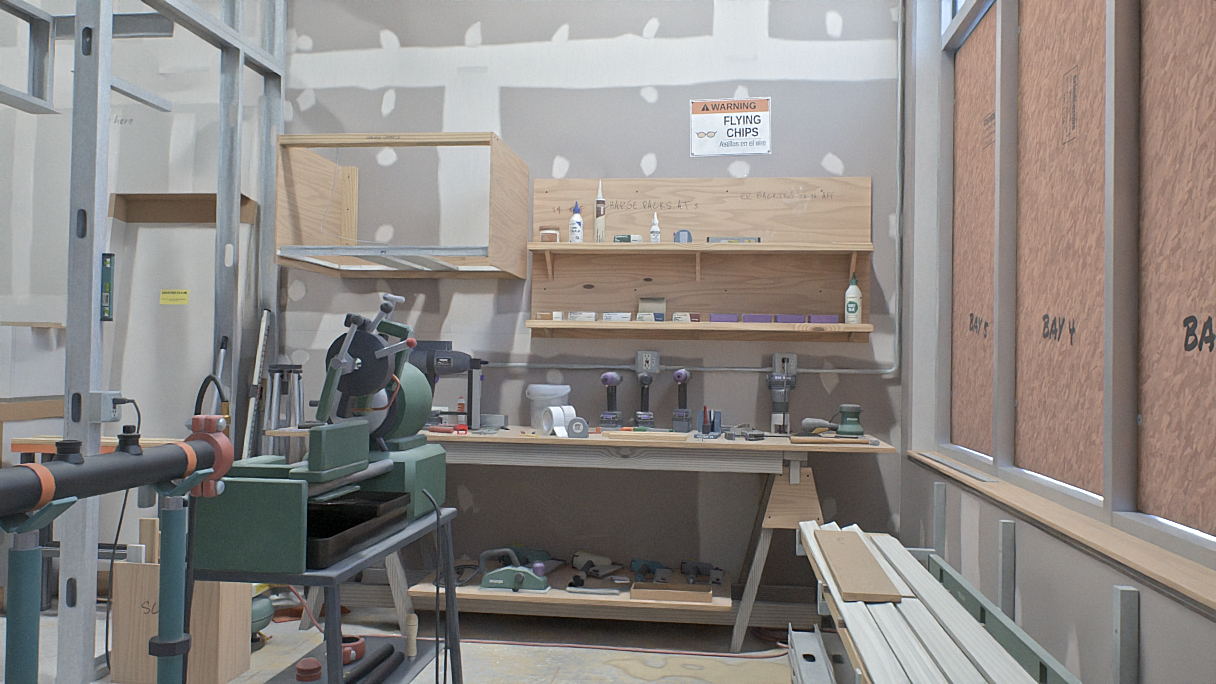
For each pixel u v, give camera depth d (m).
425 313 4.450
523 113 4.414
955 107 3.924
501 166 3.871
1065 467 2.601
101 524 4.380
